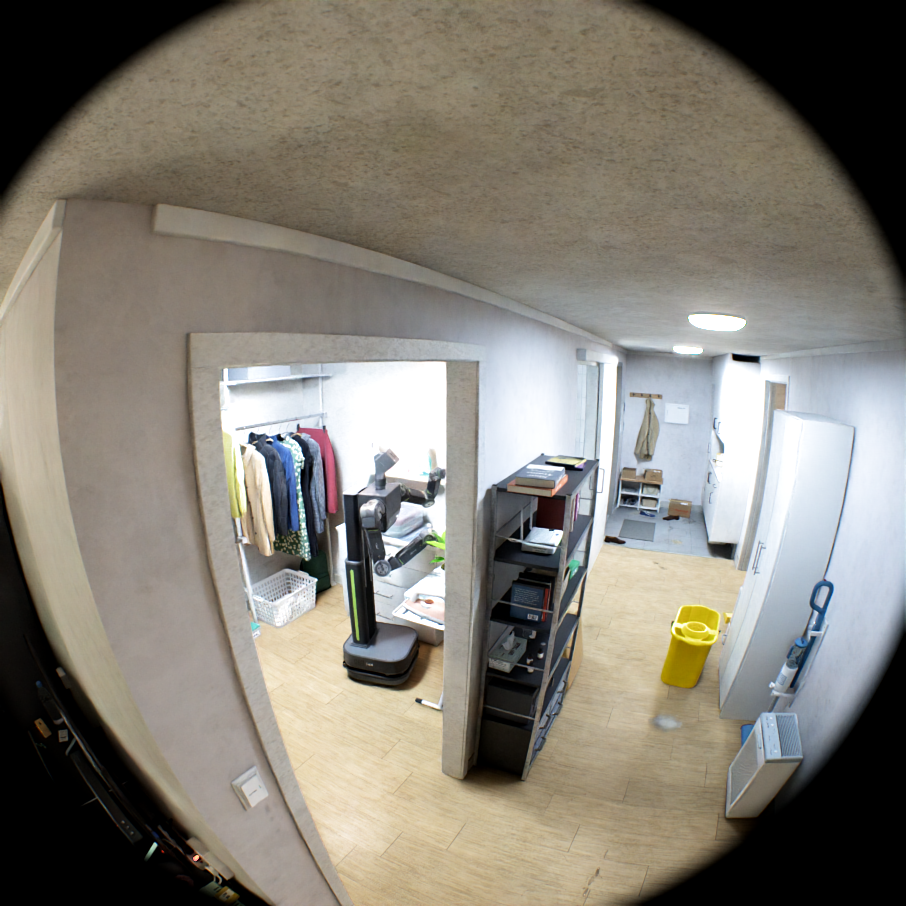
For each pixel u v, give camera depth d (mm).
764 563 1961
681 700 2241
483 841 1429
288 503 3220
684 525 5327
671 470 5982
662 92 240
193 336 567
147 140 290
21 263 482
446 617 1683
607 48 199
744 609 2173
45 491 526
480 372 1449
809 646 1487
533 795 1700
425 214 656
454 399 1502
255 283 664
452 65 248
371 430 3577
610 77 237
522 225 701
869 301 668
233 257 614
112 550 487
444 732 1823
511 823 1529
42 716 1267
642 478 6065
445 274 1176
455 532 1592
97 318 436
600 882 1084
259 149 374
